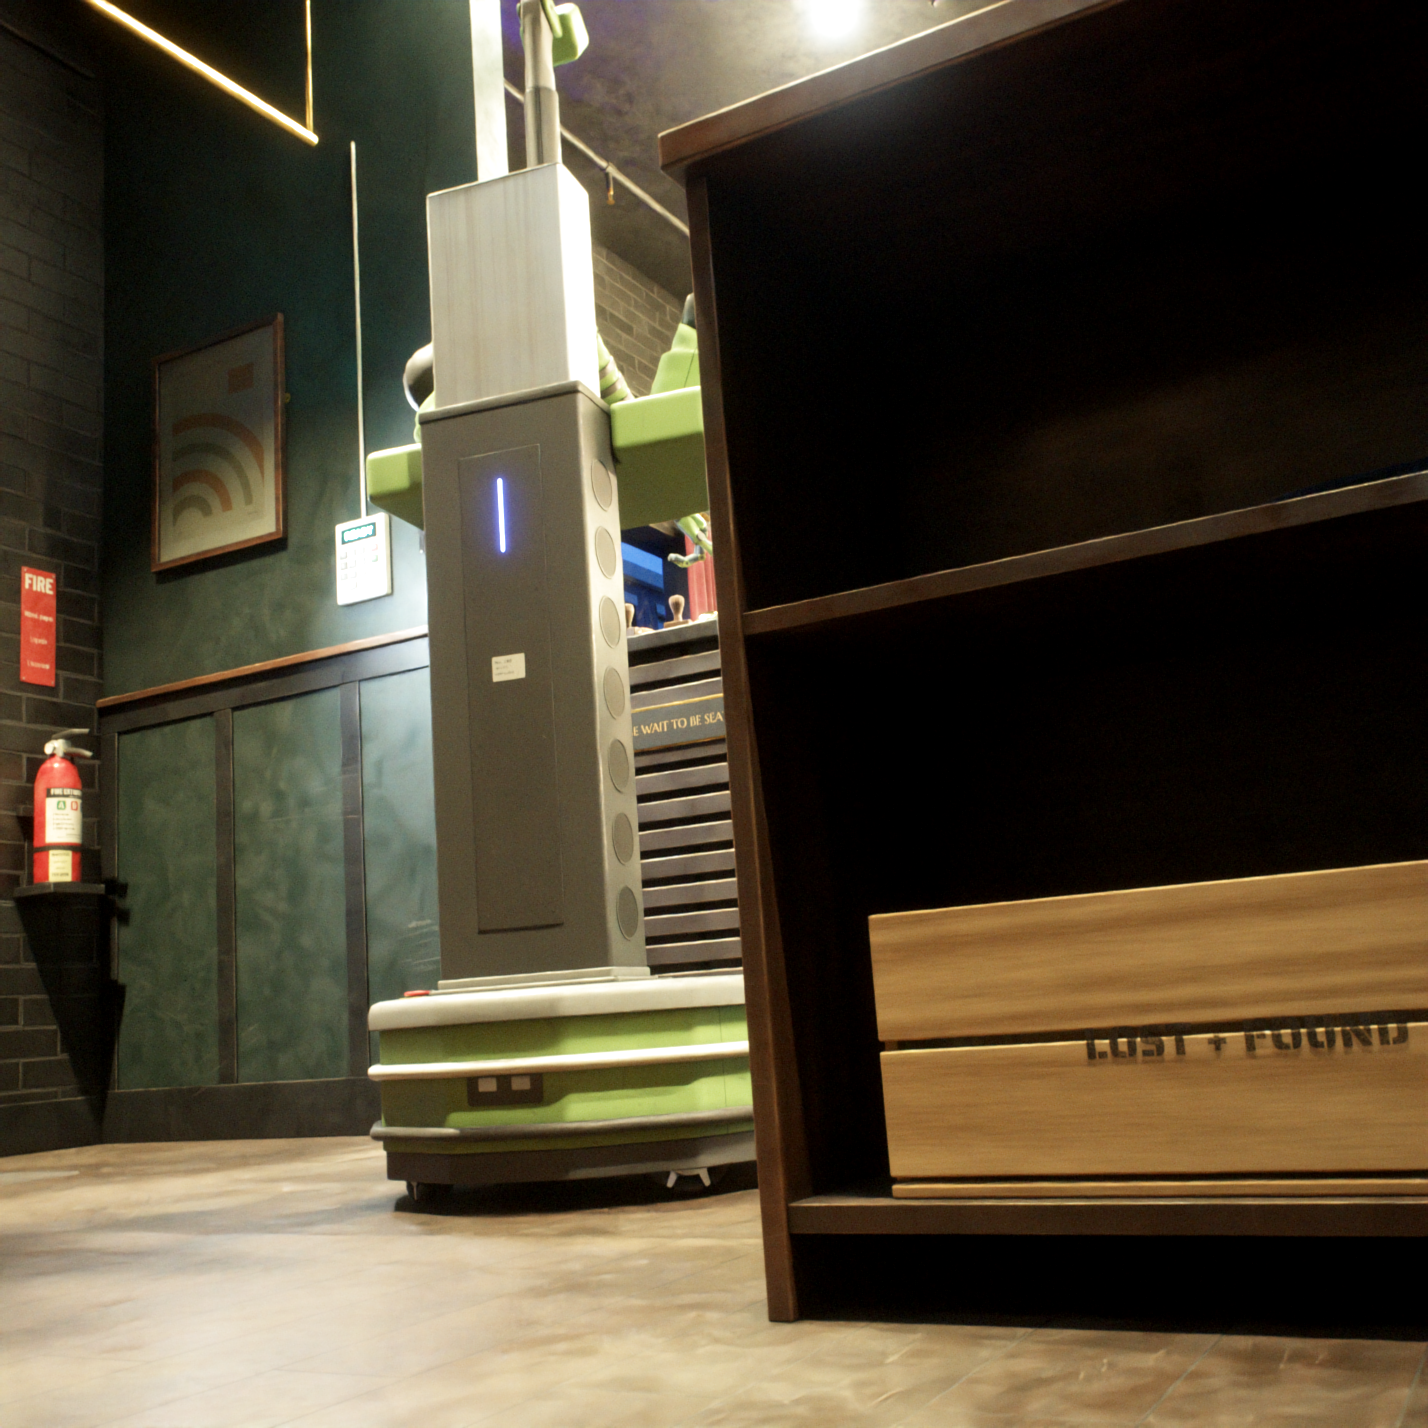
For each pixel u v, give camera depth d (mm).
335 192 3893
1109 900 1035
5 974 3703
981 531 1467
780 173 1248
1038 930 1056
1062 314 1455
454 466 2071
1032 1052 1047
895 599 1117
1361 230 1331
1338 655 1296
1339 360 1326
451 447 2077
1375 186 1330
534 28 2353
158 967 3850
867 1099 1245
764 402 1274
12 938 3734
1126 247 1416
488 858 1963
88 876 3953
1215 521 1012
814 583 1308
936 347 1515
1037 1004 1049
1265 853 1305
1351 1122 946
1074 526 1423
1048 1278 1178
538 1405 898
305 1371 1036
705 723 2771
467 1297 1277
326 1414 913
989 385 1482
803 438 1335
